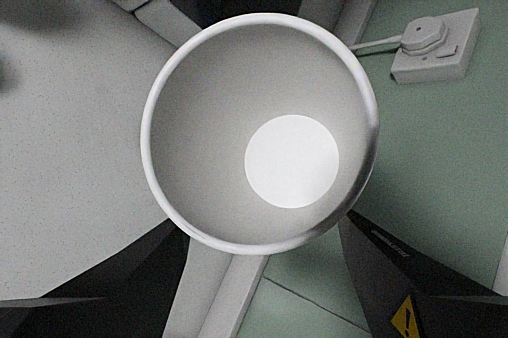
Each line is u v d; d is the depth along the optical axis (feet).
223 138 0.530
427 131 1.321
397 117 1.441
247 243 0.344
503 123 1.149
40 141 1.025
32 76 0.985
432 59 1.328
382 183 1.351
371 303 0.322
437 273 0.256
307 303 1.335
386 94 1.534
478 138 1.182
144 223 1.309
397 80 1.494
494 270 0.987
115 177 1.202
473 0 1.448
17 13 0.939
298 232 0.351
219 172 0.517
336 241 1.372
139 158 1.253
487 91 1.234
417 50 1.364
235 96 0.480
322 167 0.590
